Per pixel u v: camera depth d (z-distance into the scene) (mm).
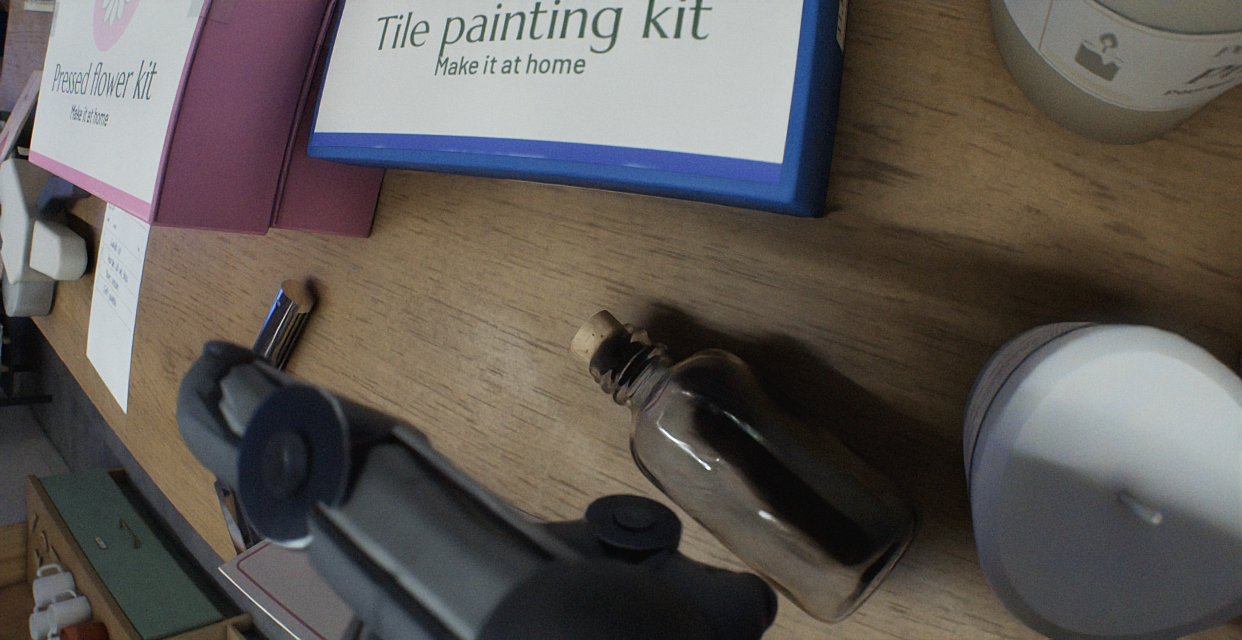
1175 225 135
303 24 201
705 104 143
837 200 181
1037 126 154
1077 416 87
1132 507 77
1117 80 104
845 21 172
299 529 58
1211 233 130
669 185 147
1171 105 106
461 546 56
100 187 199
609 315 190
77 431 2365
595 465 215
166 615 1446
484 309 235
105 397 410
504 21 167
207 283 324
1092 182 147
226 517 294
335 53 199
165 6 180
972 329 164
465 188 239
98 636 1351
